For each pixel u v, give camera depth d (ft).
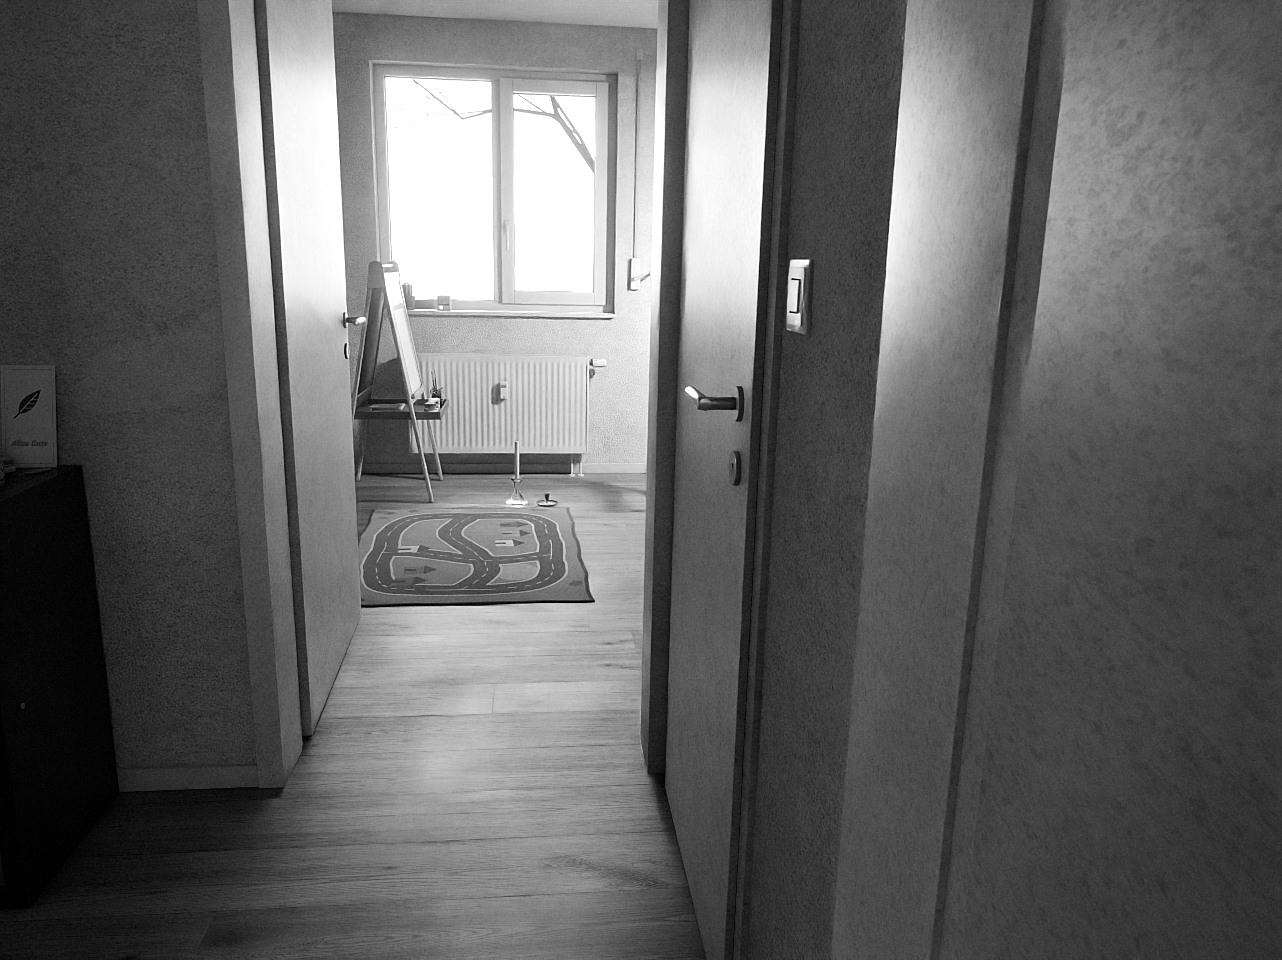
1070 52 1.320
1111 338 1.216
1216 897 1.013
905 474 2.022
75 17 5.860
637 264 17.080
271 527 6.801
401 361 14.899
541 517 14.715
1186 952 1.062
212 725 7.017
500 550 13.000
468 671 9.206
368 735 7.932
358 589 10.379
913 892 1.985
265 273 6.667
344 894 5.952
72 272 6.195
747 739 4.571
